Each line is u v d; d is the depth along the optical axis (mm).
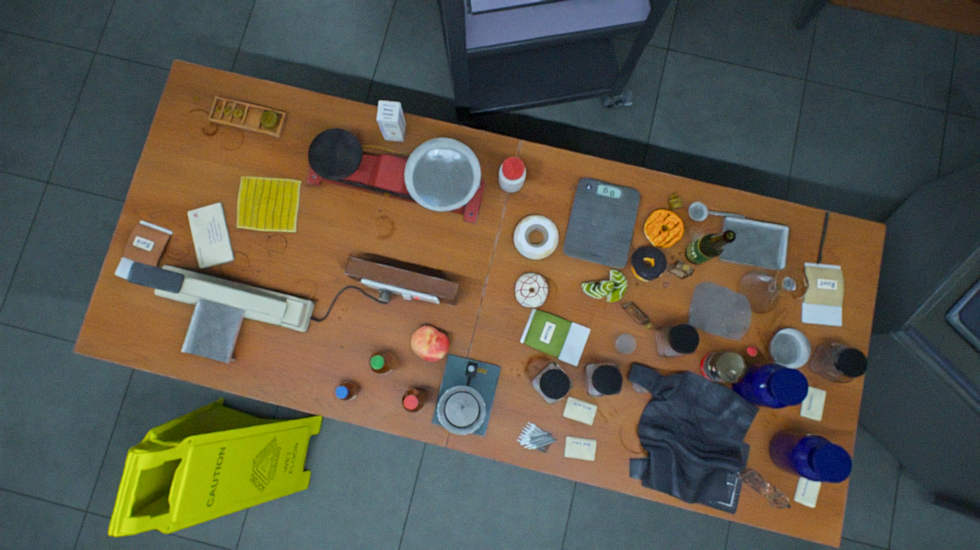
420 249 1620
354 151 1522
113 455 2373
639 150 2557
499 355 1574
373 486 2350
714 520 2324
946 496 2110
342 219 1633
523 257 1615
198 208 1640
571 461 1533
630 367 1568
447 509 2336
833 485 1520
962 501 2043
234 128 1675
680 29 2641
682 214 1630
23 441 2383
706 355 1557
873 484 2342
